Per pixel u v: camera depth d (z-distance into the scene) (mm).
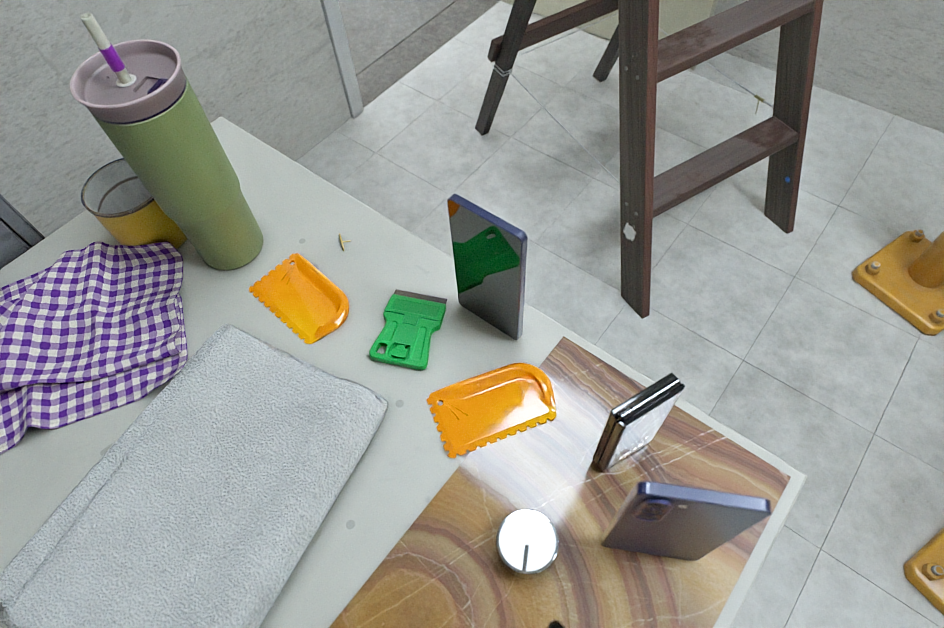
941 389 1327
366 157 1816
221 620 444
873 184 1659
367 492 525
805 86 1310
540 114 1883
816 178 1681
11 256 698
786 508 501
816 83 1887
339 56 1728
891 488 1218
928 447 1259
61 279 649
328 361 598
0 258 689
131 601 467
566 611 466
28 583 477
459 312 622
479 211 478
